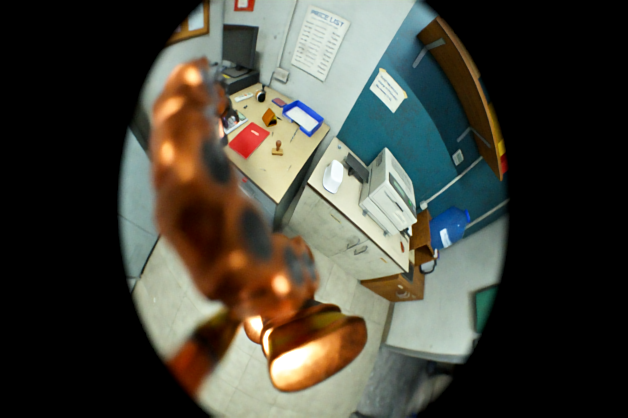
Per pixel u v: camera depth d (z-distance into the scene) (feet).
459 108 0.982
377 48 1.342
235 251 0.246
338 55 1.769
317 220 2.937
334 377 2.614
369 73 1.766
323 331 0.678
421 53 0.922
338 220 2.564
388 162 2.135
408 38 0.895
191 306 1.924
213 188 0.241
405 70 1.332
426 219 2.701
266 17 1.388
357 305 4.070
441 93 1.117
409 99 1.645
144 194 1.104
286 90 2.774
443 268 2.821
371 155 2.963
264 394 1.689
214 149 0.270
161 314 1.180
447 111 1.217
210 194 0.225
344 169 2.743
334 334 0.680
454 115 1.140
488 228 1.306
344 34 1.391
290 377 0.458
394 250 2.530
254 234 0.335
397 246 2.628
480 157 1.006
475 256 1.597
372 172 2.534
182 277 2.071
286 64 2.258
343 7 0.998
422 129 1.827
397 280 2.872
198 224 0.204
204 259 0.209
